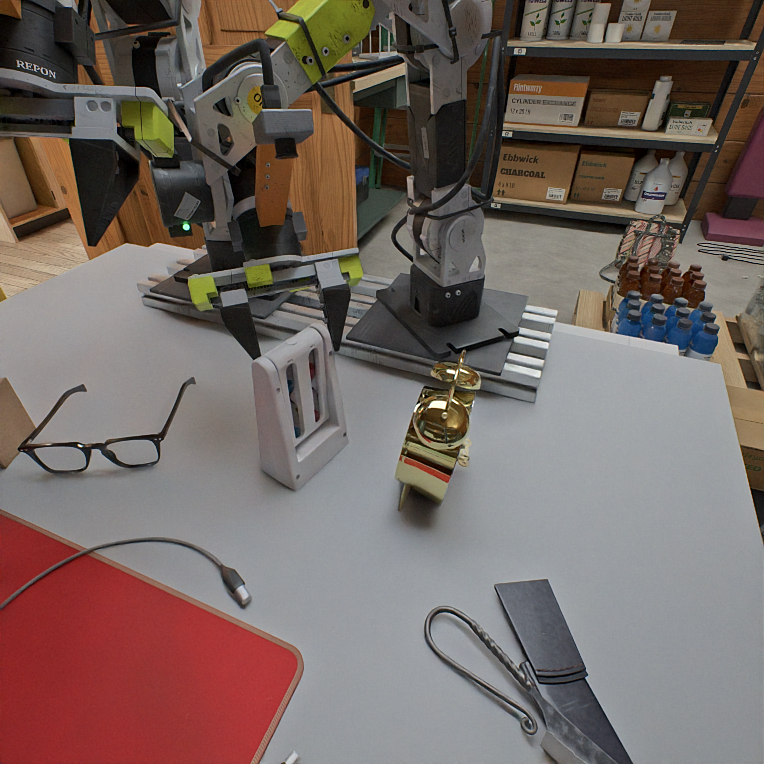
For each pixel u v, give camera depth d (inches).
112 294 32.06
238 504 18.73
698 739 12.89
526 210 121.07
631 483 19.57
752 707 13.47
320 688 13.76
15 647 14.52
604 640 14.80
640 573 16.52
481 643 14.71
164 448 21.07
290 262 17.84
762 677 14.06
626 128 109.86
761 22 100.63
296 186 58.82
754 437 46.51
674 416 22.72
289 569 16.60
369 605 15.61
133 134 12.21
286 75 15.88
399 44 18.05
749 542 17.49
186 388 24.33
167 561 16.85
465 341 23.78
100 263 35.80
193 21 18.42
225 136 18.30
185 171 16.70
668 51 94.68
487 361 23.06
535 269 102.30
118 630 14.87
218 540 17.49
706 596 15.91
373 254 108.40
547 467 20.22
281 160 14.99
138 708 13.26
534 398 23.24
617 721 13.17
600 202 120.34
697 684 13.89
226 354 26.67
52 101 11.70
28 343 27.49
